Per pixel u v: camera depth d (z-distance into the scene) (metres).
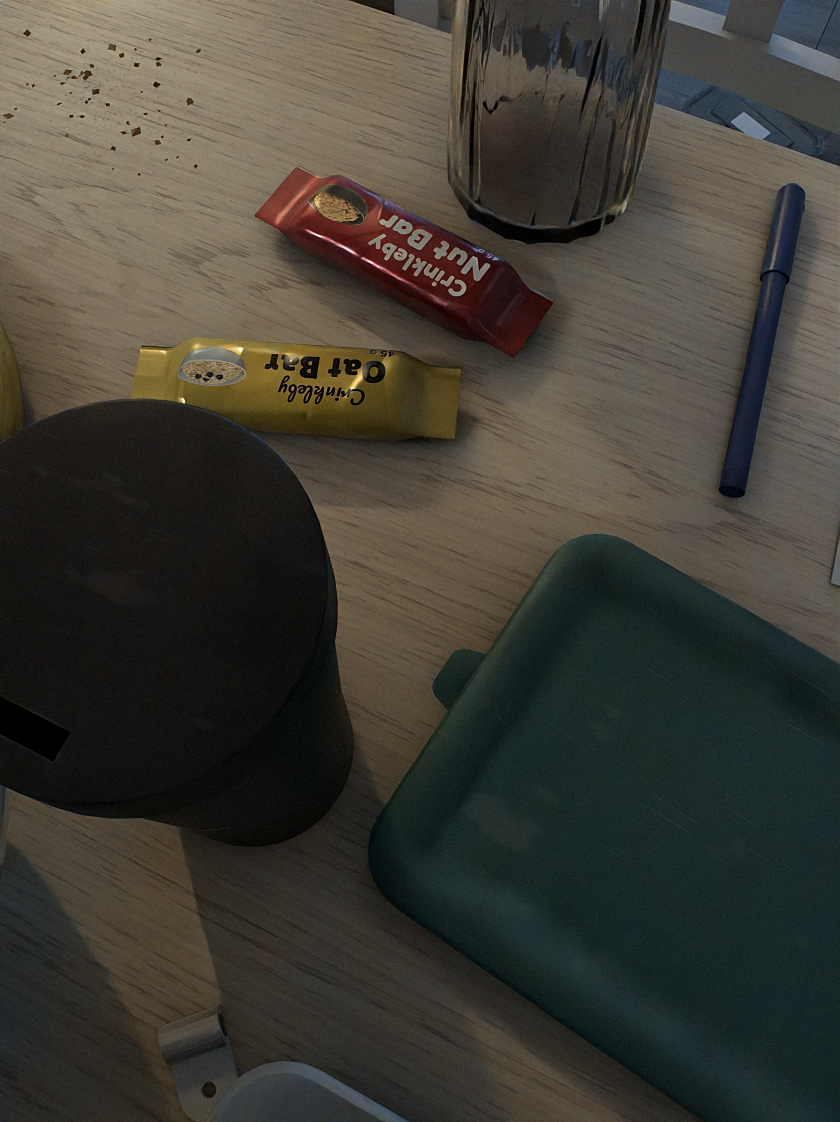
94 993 0.333
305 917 0.339
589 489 0.391
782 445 0.396
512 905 0.330
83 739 0.193
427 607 0.376
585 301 0.421
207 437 0.215
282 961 0.335
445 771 0.341
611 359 0.411
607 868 0.333
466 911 0.326
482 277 0.401
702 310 0.418
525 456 0.397
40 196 0.447
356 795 0.353
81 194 0.447
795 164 0.443
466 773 0.343
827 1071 0.310
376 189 0.444
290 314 0.422
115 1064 0.325
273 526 0.207
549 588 0.363
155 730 0.193
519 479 0.393
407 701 0.364
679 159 0.445
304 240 0.418
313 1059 0.324
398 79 0.465
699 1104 0.304
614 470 0.394
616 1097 0.318
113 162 0.453
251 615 0.201
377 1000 0.330
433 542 0.385
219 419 0.216
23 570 0.205
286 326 0.420
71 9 0.486
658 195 0.439
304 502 0.209
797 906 0.327
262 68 0.470
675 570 0.365
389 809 0.337
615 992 0.318
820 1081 0.309
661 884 0.331
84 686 0.196
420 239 0.408
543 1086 0.320
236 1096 0.261
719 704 0.351
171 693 0.196
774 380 0.406
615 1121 0.316
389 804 0.339
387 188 0.444
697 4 1.465
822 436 0.397
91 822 0.352
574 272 0.426
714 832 0.336
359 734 0.360
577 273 0.426
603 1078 0.320
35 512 0.210
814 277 0.422
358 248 0.409
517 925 0.326
